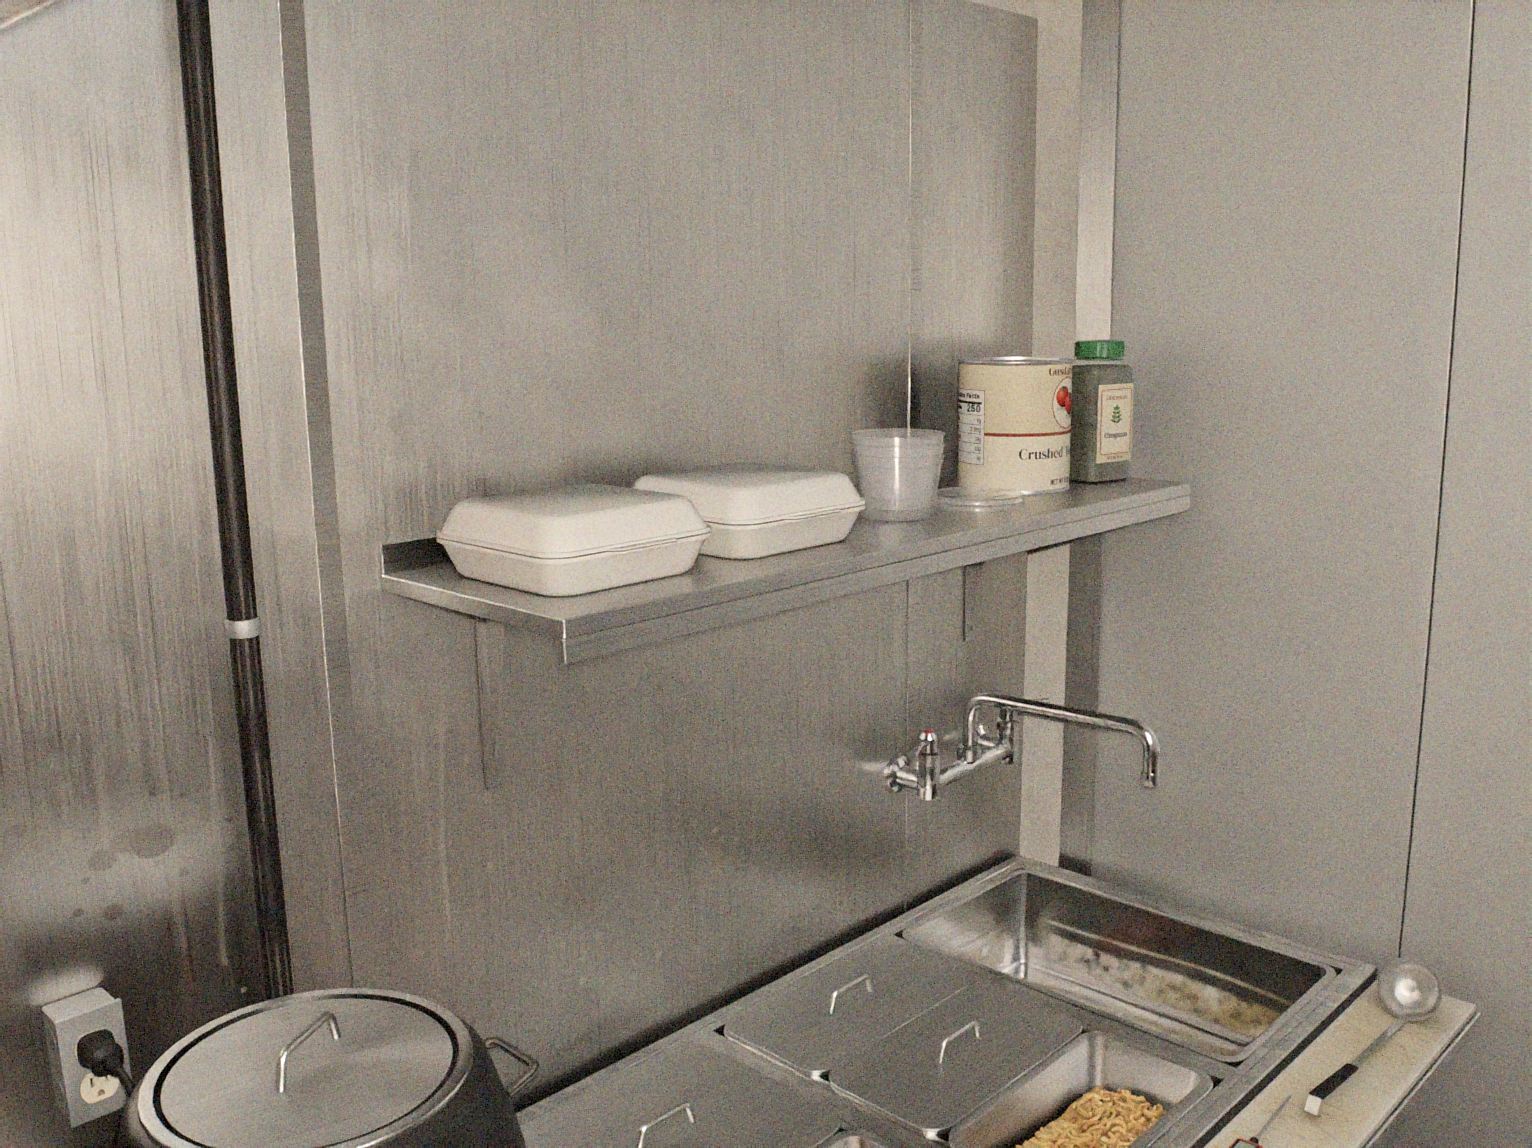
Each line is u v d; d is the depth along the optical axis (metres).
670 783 1.688
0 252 1.070
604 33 1.470
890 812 2.024
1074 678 2.169
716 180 1.615
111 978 1.210
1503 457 1.678
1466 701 1.754
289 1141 0.964
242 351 1.227
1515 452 1.667
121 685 1.186
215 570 1.235
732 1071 1.623
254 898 1.303
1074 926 2.146
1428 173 1.688
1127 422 1.949
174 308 1.177
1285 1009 1.910
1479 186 1.648
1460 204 1.668
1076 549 2.130
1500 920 1.762
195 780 1.246
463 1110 1.022
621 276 1.531
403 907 1.428
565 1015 1.612
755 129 1.650
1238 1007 1.962
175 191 1.164
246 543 1.209
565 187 1.460
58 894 1.168
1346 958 1.882
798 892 1.894
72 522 1.139
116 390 1.151
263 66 1.205
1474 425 1.696
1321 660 1.884
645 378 1.576
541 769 1.539
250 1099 1.010
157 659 1.206
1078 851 2.213
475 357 1.407
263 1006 1.153
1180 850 2.086
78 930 1.184
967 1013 1.748
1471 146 1.647
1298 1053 1.677
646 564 1.287
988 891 2.135
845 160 1.772
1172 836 2.092
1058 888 2.157
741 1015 1.752
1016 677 2.225
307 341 1.269
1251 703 1.967
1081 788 2.190
